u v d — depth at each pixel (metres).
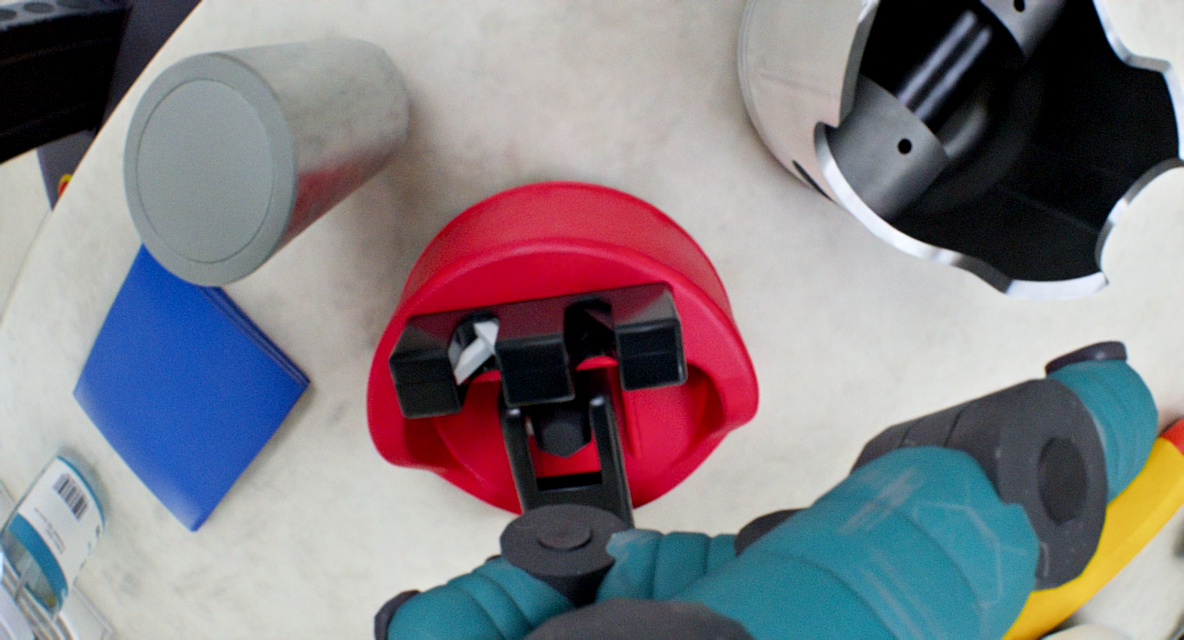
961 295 0.185
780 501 0.197
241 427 0.162
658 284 0.125
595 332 0.123
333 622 0.194
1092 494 0.051
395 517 0.184
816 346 0.184
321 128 0.087
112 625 0.188
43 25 0.455
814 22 0.106
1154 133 0.110
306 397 0.171
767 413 0.188
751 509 0.197
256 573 0.185
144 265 0.145
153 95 0.072
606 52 0.156
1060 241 0.122
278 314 0.163
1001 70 0.158
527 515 0.080
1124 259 0.190
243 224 0.079
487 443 0.158
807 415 0.190
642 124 0.162
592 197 0.150
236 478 0.167
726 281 0.176
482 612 0.064
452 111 0.155
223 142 0.076
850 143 0.128
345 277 0.163
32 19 0.427
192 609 0.188
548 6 0.151
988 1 0.122
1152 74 0.109
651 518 0.194
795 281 0.178
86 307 0.153
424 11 0.148
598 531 0.077
